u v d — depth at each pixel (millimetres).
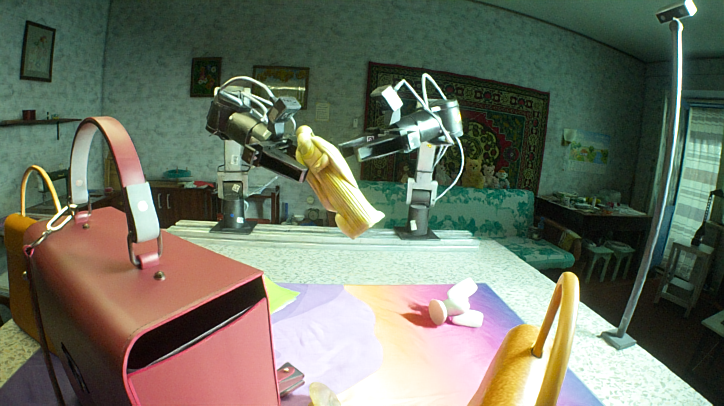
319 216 2993
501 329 594
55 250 209
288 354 492
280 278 760
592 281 2883
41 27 1415
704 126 2584
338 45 2650
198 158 2697
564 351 98
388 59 2741
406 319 625
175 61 2456
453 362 497
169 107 2545
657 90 3015
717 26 1544
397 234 1061
